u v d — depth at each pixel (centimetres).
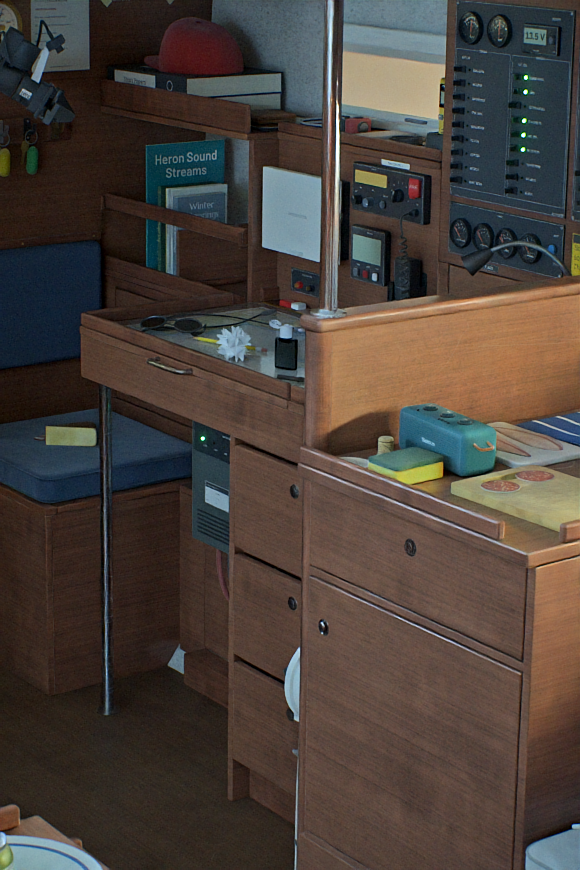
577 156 357.0
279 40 460.2
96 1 461.0
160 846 371.5
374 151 401.9
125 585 442.6
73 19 458.5
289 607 364.1
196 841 373.6
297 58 455.6
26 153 459.2
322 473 299.5
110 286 475.4
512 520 278.7
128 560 441.5
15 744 413.2
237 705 382.8
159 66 454.9
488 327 321.2
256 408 363.3
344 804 309.9
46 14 454.3
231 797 389.7
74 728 421.3
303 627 314.4
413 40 416.7
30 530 432.7
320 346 301.9
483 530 272.2
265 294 433.2
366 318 304.6
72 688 440.4
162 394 388.0
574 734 278.7
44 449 444.6
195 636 448.7
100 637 441.7
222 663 437.9
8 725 422.2
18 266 459.1
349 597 301.0
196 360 376.1
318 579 307.0
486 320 320.6
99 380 406.2
